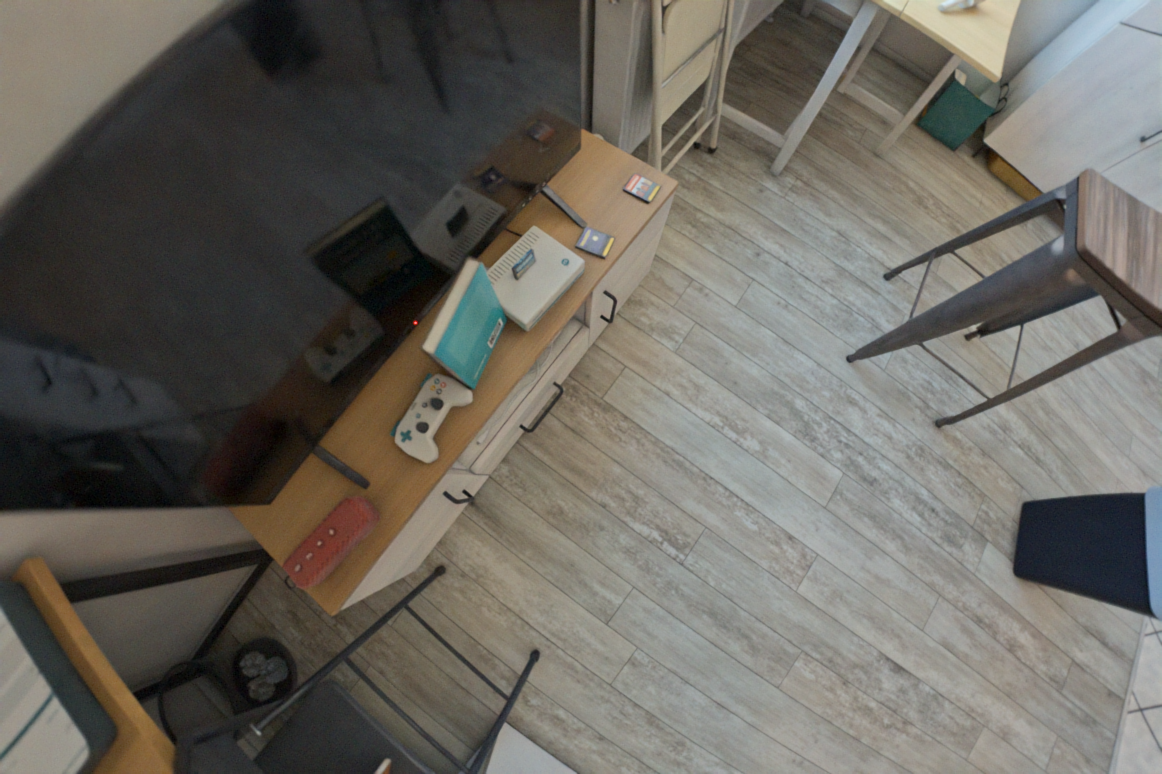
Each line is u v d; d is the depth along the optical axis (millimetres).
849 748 979
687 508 1165
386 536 684
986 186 1454
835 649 1056
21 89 246
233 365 428
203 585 925
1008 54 1229
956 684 1004
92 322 266
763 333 1290
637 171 856
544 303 735
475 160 569
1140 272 517
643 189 836
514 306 733
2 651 405
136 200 249
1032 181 1313
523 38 478
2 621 415
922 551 1113
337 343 565
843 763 968
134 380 328
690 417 1228
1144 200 1037
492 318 694
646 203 836
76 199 210
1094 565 791
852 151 1478
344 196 424
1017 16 1113
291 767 619
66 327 248
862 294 1321
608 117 1090
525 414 1001
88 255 238
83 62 266
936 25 702
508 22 440
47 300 225
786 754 987
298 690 643
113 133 207
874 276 1338
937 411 1218
